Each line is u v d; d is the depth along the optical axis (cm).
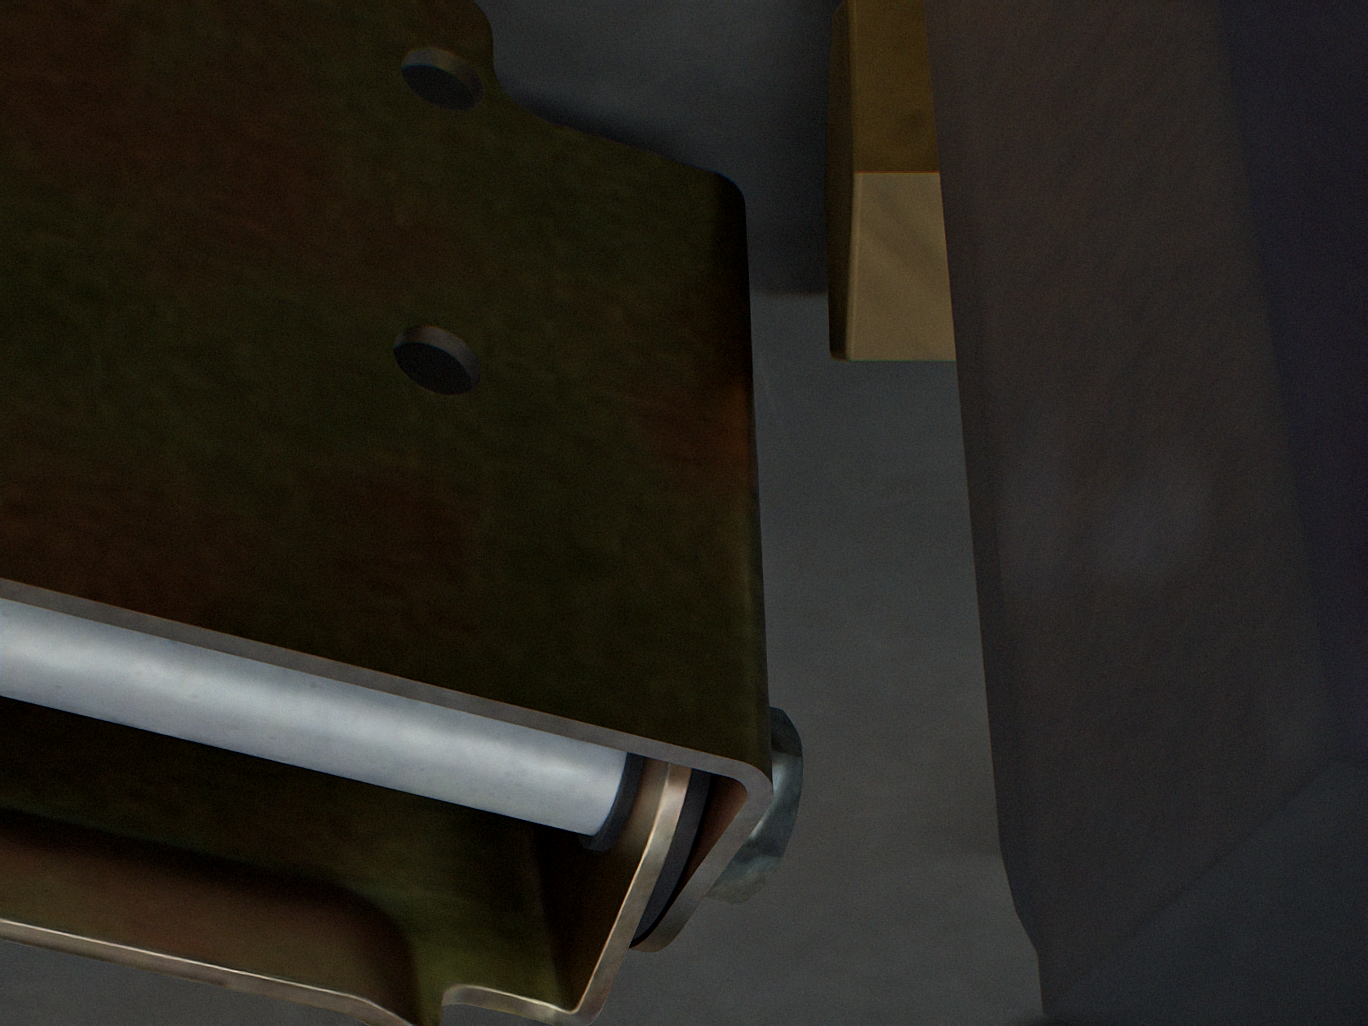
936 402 34.1
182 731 27.7
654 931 28.5
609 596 27.2
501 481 27.4
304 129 28.7
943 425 34.4
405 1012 27.7
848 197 29.0
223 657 27.4
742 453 28.6
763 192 32.1
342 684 27.7
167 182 27.8
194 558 25.9
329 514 26.6
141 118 28.1
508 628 26.6
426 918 29.1
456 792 28.3
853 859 39.2
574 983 28.8
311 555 26.3
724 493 28.2
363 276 28.0
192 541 25.9
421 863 29.7
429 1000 28.1
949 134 5.5
